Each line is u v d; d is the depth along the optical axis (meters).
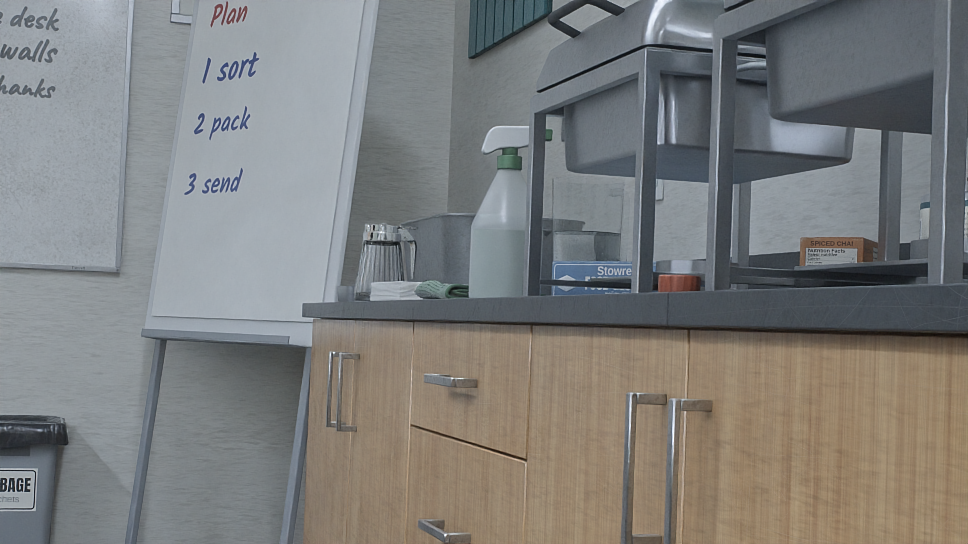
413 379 2.197
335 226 3.104
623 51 1.576
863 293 0.973
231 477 3.759
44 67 3.631
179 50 3.745
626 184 2.743
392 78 3.910
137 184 3.706
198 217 3.439
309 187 3.179
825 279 1.372
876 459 0.986
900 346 0.965
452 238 2.657
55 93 3.638
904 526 0.951
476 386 1.879
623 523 1.307
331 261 3.093
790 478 1.096
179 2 3.736
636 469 1.375
